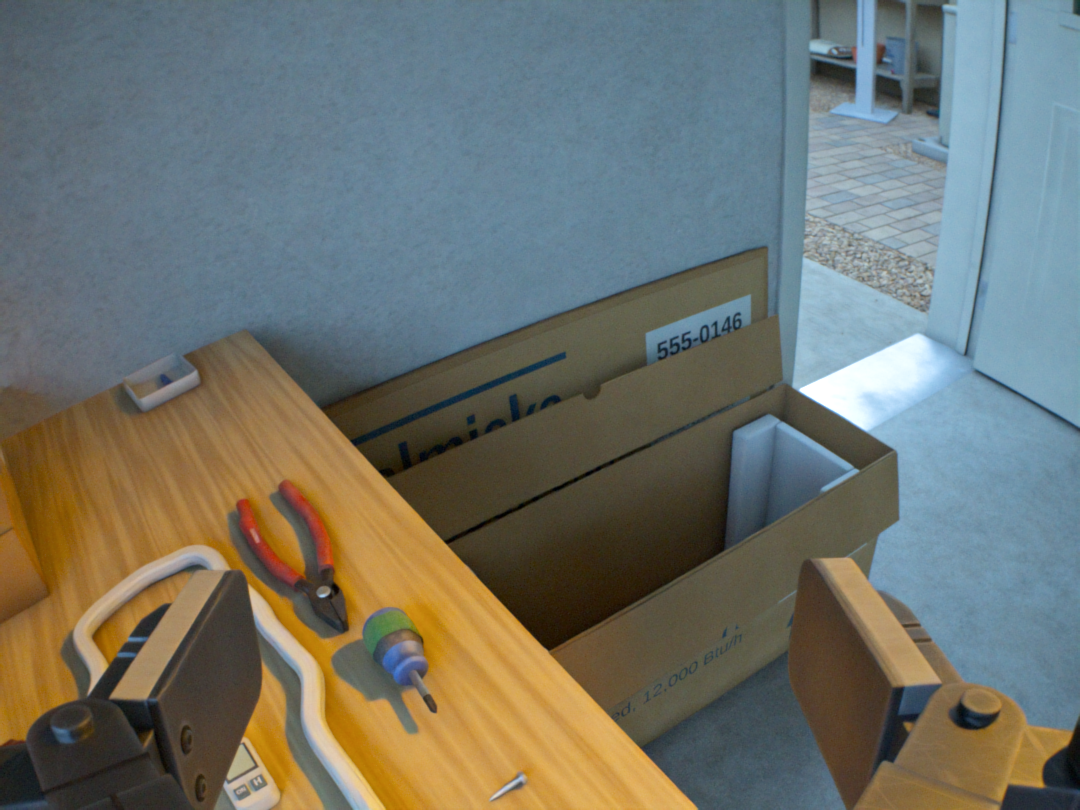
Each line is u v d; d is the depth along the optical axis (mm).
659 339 1439
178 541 700
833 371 2251
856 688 103
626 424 1412
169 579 665
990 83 1720
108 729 85
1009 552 1678
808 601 122
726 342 1456
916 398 2124
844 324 2449
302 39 869
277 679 577
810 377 2234
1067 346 1894
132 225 891
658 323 1419
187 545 694
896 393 2139
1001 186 1877
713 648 1381
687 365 1430
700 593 1242
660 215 1325
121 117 807
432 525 1293
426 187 1082
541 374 1342
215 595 115
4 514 623
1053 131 1608
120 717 87
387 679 570
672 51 1148
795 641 129
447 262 1168
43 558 704
